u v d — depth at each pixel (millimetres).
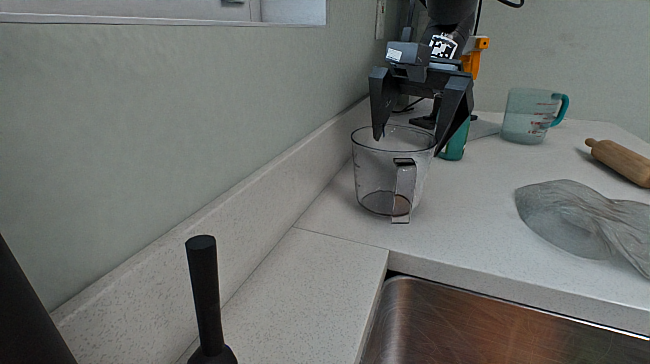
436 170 562
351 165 582
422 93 458
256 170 319
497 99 953
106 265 186
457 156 596
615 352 308
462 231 392
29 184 144
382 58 811
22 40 133
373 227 399
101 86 167
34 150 143
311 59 407
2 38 127
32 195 146
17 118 136
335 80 506
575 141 711
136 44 181
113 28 167
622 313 291
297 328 264
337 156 532
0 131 131
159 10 304
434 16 396
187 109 225
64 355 93
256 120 311
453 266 338
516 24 858
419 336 394
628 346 300
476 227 400
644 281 314
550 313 317
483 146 679
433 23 424
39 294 155
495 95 950
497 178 532
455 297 351
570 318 312
